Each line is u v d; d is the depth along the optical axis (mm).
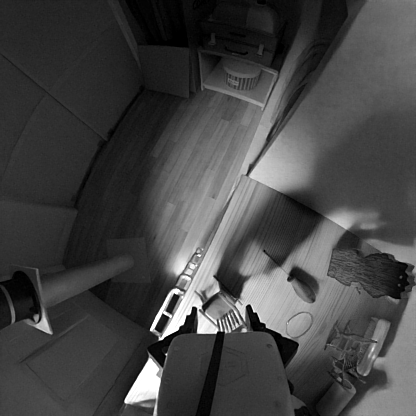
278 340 124
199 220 1170
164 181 1227
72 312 832
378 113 54
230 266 257
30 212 784
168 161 1243
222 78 1212
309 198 223
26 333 462
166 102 1320
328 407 152
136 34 804
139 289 1147
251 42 653
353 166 107
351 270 179
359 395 151
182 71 1023
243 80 1062
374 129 64
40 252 962
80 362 525
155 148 1268
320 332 221
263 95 1158
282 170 193
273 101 844
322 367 204
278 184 239
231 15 547
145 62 1030
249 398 57
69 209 1172
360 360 177
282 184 232
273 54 671
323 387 192
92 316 919
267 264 251
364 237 222
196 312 189
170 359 99
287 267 247
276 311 239
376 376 149
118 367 626
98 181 1285
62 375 399
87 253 1220
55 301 433
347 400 139
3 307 228
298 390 201
